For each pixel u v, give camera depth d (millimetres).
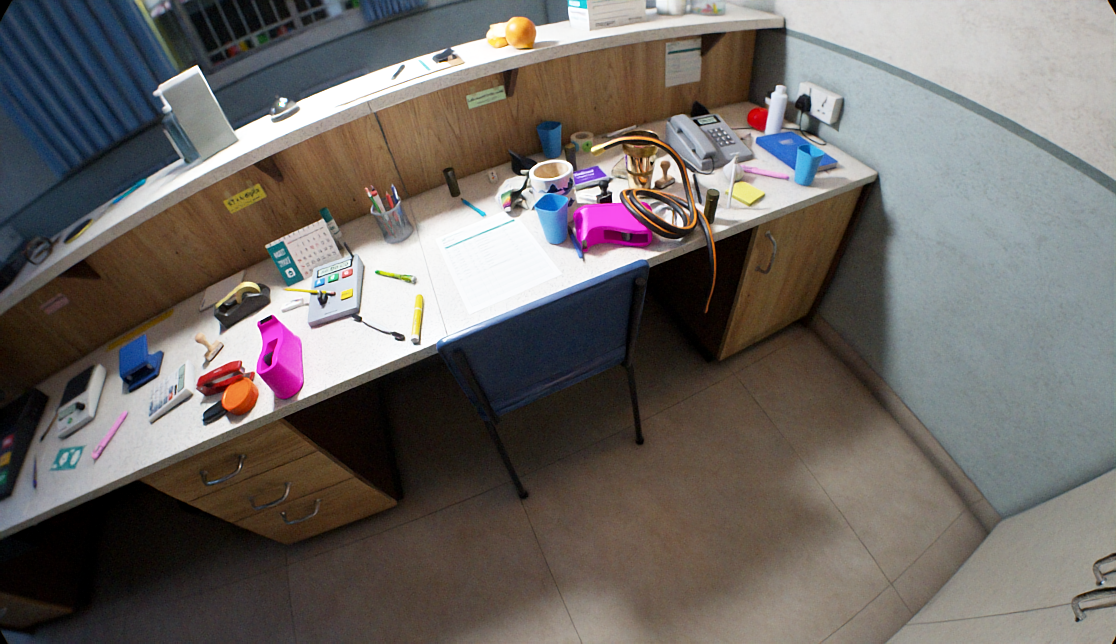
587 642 981
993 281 781
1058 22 425
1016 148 616
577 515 1229
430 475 1366
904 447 1181
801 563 1026
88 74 1513
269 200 970
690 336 1585
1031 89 533
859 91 950
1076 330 598
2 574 738
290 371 722
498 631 1021
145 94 1791
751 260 1071
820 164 1012
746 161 1085
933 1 635
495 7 2462
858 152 1050
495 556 1169
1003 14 513
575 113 1183
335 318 855
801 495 1157
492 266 902
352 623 1047
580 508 1243
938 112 761
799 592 974
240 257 1032
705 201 972
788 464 1231
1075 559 443
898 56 790
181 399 752
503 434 1443
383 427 1436
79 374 803
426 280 901
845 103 1014
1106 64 380
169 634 987
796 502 1147
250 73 2078
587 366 1044
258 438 773
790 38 1076
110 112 1717
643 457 1327
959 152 753
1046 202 593
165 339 912
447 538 1217
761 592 997
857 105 979
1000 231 723
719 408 1402
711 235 873
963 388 951
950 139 762
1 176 1514
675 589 1046
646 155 894
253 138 825
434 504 1296
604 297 769
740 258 1100
